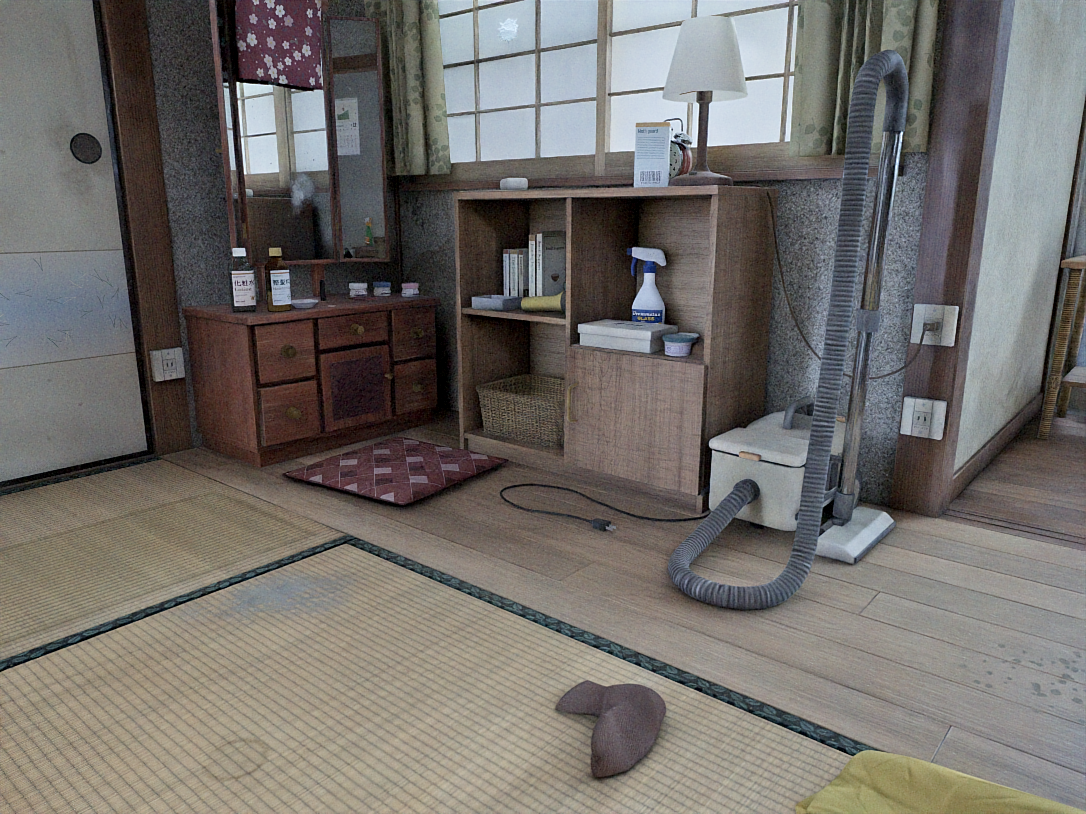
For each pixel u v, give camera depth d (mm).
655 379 1753
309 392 2123
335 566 1498
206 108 2148
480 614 1318
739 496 1561
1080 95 2397
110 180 2000
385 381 2316
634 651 1205
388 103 2481
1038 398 2624
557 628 1272
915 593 1391
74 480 1983
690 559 1473
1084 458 2164
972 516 1754
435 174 2594
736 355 1770
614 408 1840
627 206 2004
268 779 932
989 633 1257
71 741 999
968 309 1656
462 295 2127
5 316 1871
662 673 1147
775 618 1304
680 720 1041
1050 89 2029
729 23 1610
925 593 1391
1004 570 1480
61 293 1954
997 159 1702
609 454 1874
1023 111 1826
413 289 2421
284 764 958
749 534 1648
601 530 1661
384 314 2276
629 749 959
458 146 2537
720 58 1598
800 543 1351
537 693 1100
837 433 1701
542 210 2248
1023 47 1727
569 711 1047
